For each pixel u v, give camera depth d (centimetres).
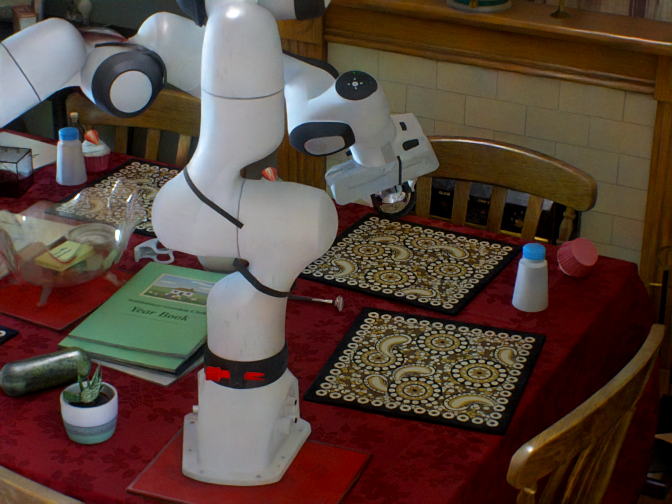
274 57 198.8
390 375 240.4
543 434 210.4
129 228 290.0
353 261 278.2
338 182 275.9
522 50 345.8
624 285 274.3
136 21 443.6
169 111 332.3
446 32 352.8
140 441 222.7
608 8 337.1
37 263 264.9
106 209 298.1
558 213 356.7
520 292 261.3
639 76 335.4
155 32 244.4
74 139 307.2
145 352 244.0
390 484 213.4
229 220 205.7
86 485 212.2
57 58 236.5
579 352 255.6
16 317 256.5
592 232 357.8
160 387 236.8
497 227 308.9
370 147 267.5
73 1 427.3
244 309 211.2
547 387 242.4
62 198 303.7
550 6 341.5
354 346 248.9
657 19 332.9
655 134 338.4
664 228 345.2
